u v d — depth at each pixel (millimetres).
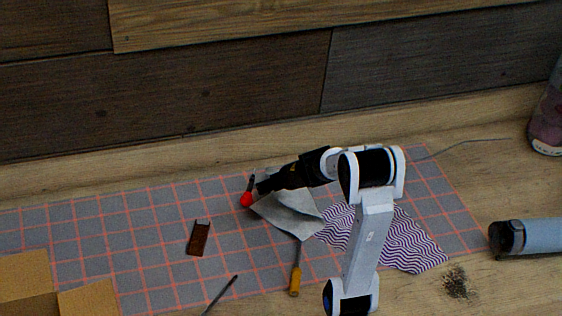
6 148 1470
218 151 1604
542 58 1661
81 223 1513
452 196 1589
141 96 1451
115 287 1401
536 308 1387
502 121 1772
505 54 1619
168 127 1537
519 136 1734
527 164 1667
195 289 1401
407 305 1386
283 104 1569
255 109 1560
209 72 1446
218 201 1565
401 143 1708
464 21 1509
